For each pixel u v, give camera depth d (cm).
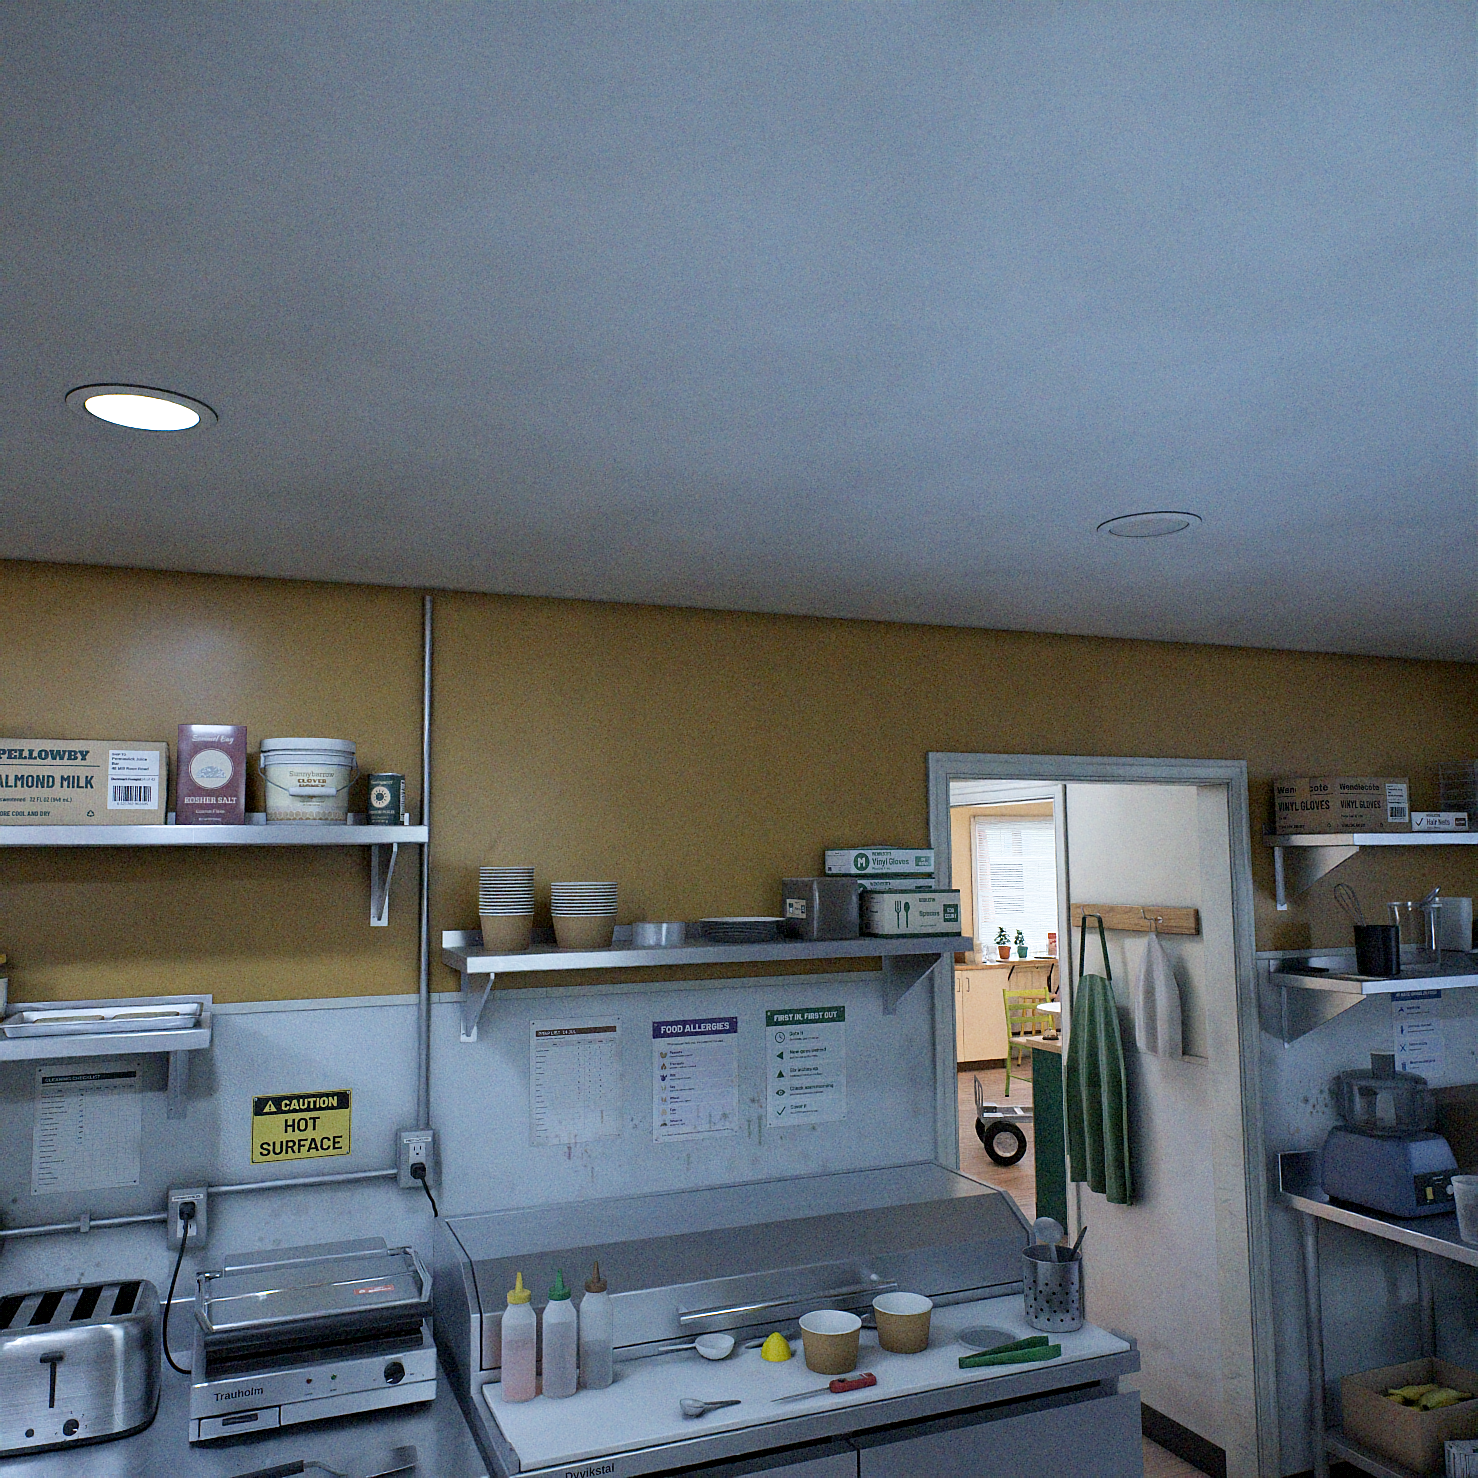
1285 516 227.5
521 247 124.7
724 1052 297.0
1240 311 141.3
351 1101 264.2
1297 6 90.5
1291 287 135.4
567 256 126.7
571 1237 248.6
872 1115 310.6
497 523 226.4
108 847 251.0
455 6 89.5
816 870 310.6
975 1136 823.0
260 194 114.3
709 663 304.5
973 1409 281.9
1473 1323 382.0
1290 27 92.8
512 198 115.5
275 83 98.1
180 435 176.2
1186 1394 380.3
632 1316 234.5
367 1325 209.2
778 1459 211.9
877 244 124.9
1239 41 94.3
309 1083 261.5
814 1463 211.6
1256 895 364.0
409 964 271.3
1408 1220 323.1
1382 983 336.7
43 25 91.1
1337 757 381.0
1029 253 127.1
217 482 200.3
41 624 249.9
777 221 120.2
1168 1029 383.0
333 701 270.1
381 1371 215.4
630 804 293.7
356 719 271.6
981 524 230.7
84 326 141.9
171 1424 213.4
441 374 157.0
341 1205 261.8
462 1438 207.0
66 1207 242.8
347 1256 242.3
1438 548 252.8
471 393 163.5
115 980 249.4
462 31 92.2
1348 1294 364.1
